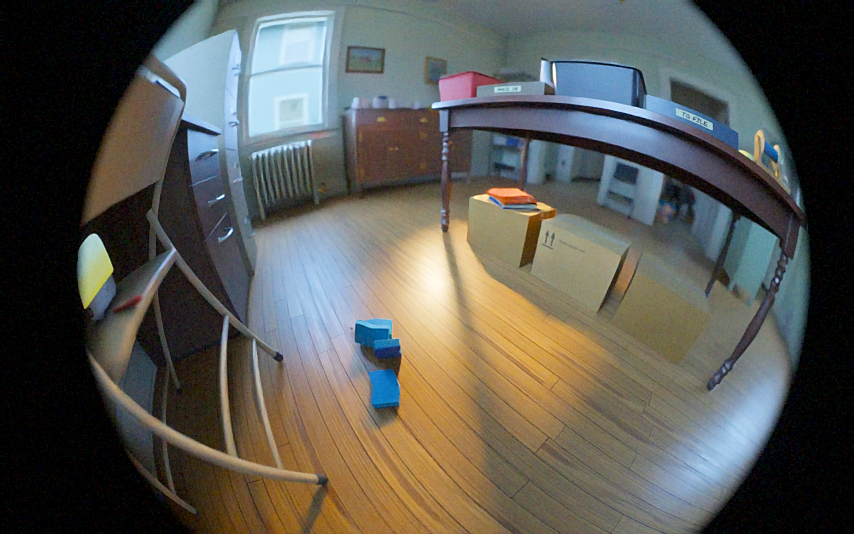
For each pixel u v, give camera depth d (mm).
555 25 1661
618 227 1823
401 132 2018
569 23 1476
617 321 706
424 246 1229
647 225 2114
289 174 1714
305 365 556
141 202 184
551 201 2374
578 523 198
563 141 1299
